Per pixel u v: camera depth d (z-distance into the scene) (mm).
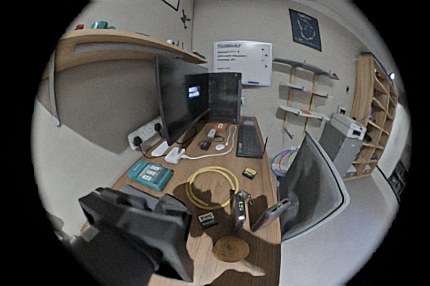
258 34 706
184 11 509
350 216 449
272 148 1294
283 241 299
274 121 1128
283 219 394
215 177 429
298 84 870
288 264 369
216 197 347
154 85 561
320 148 319
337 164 775
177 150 540
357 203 517
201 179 418
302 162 423
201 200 334
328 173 228
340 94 733
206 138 714
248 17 613
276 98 1004
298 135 1138
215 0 517
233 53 856
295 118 1053
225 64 927
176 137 422
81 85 128
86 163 192
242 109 1138
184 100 448
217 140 691
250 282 95
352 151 649
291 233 276
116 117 345
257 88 999
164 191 352
